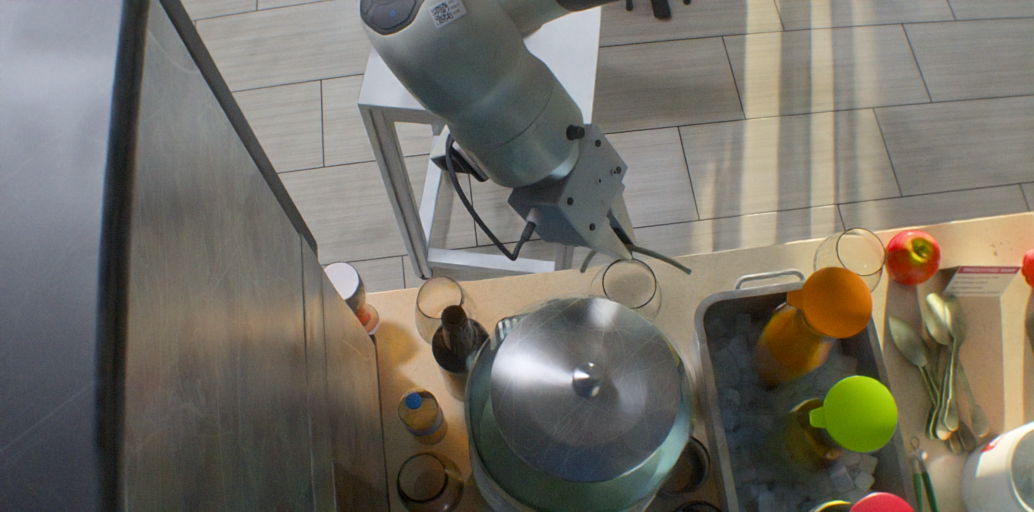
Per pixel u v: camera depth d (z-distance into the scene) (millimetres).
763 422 1123
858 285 910
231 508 464
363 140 2385
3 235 360
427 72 558
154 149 415
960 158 2329
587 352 692
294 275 706
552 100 610
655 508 1094
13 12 408
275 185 691
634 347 695
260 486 527
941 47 2471
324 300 823
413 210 1850
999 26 2502
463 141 620
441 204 2307
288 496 591
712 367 1153
